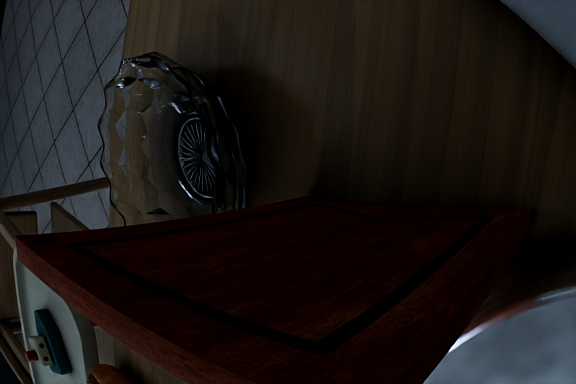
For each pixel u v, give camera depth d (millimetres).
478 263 137
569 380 125
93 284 108
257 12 352
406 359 76
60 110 2073
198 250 159
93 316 100
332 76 307
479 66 252
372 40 294
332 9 314
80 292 105
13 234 600
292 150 318
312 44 320
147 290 111
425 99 268
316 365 75
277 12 341
